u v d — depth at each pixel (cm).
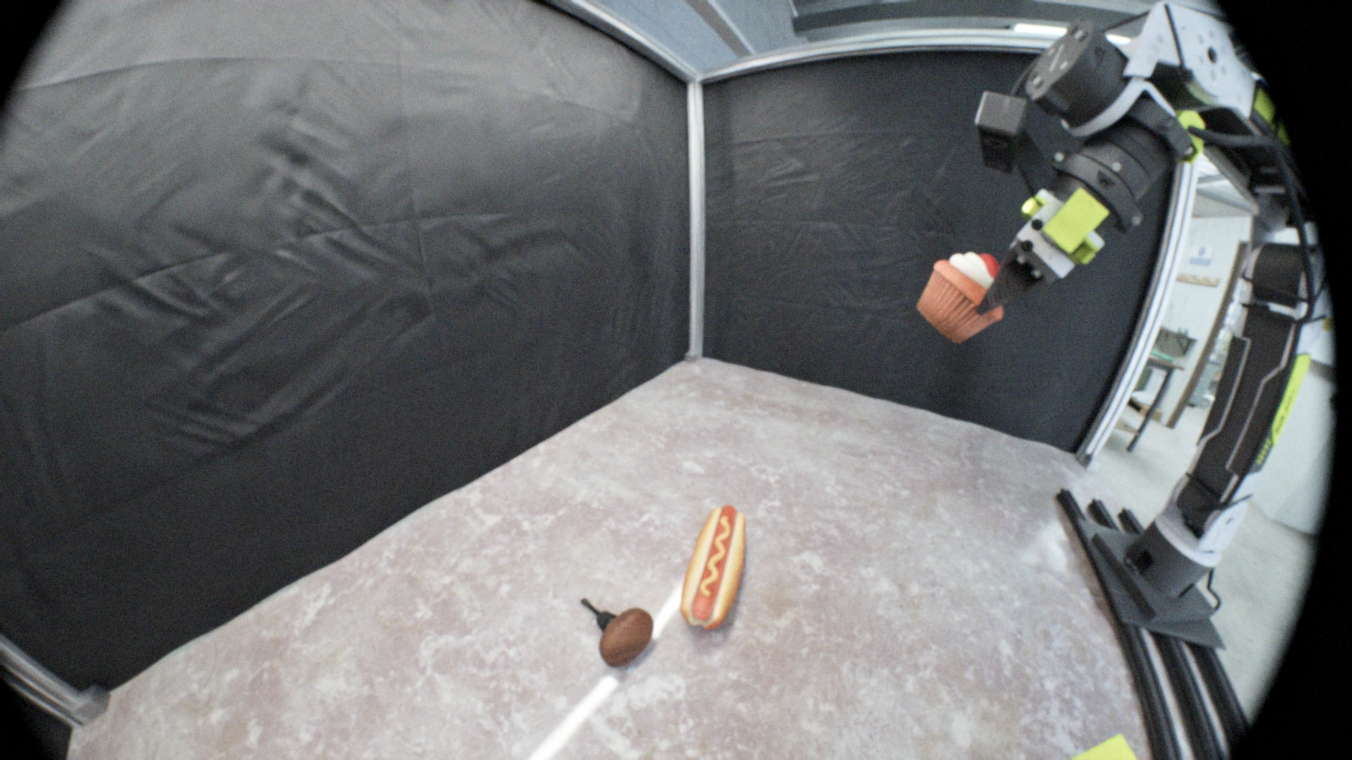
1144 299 22.5
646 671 23.6
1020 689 13.5
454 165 33.3
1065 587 19.3
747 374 84.1
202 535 18.3
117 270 9.4
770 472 48.0
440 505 43.1
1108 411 30.4
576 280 55.8
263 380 22.9
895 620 24.0
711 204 76.4
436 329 38.5
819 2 129.9
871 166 50.2
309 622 23.3
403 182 29.5
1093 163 8.2
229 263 17.8
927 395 59.6
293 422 26.2
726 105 62.2
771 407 67.0
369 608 26.8
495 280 43.3
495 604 29.5
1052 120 24.3
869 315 62.8
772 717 18.8
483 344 44.5
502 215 41.1
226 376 19.6
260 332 21.9
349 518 33.0
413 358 37.0
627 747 17.7
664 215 70.5
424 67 25.3
